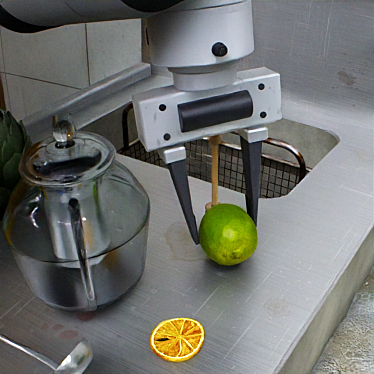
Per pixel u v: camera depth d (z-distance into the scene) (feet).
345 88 2.618
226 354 1.470
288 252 1.846
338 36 2.466
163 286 1.643
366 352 1.874
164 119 1.400
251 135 1.567
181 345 1.459
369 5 2.315
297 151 2.328
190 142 2.952
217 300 1.627
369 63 2.491
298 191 2.152
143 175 2.120
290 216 2.011
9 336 1.398
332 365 1.810
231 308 1.608
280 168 2.862
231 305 1.618
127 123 2.634
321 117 2.739
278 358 1.483
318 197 2.136
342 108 2.690
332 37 2.481
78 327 1.466
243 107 1.460
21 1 1.001
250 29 1.343
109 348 1.426
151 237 1.819
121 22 2.958
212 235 1.634
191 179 2.133
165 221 1.898
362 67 2.517
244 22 1.301
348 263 1.848
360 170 2.348
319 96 2.699
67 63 3.307
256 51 2.678
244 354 1.479
